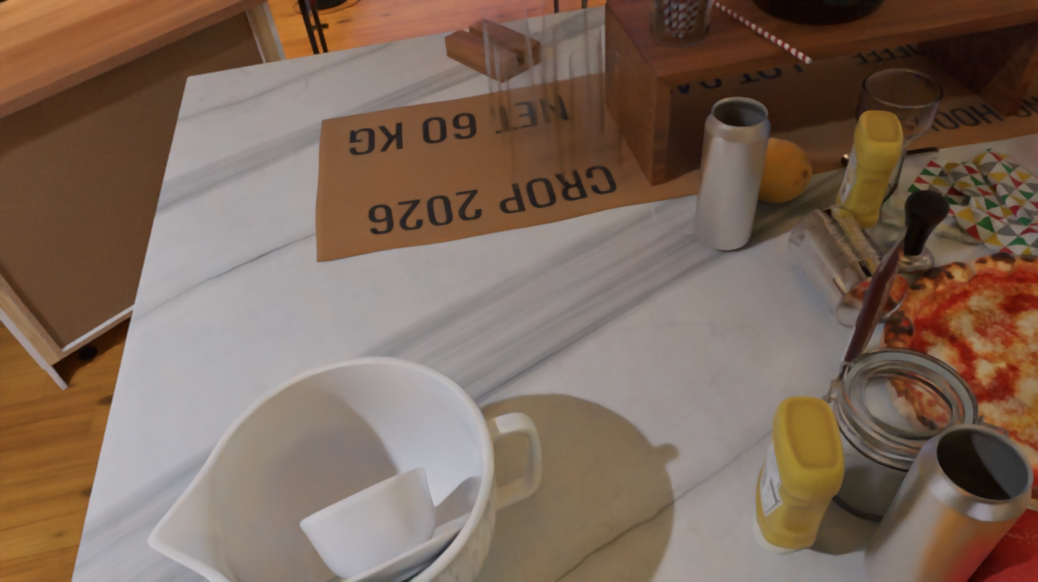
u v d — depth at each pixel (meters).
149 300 0.871
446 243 0.902
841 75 1.102
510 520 0.639
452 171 1.005
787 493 0.513
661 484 0.652
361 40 3.690
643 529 0.624
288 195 0.996
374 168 1.023
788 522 0.540
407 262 0.883
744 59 0.848
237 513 0.563
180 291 0.878
